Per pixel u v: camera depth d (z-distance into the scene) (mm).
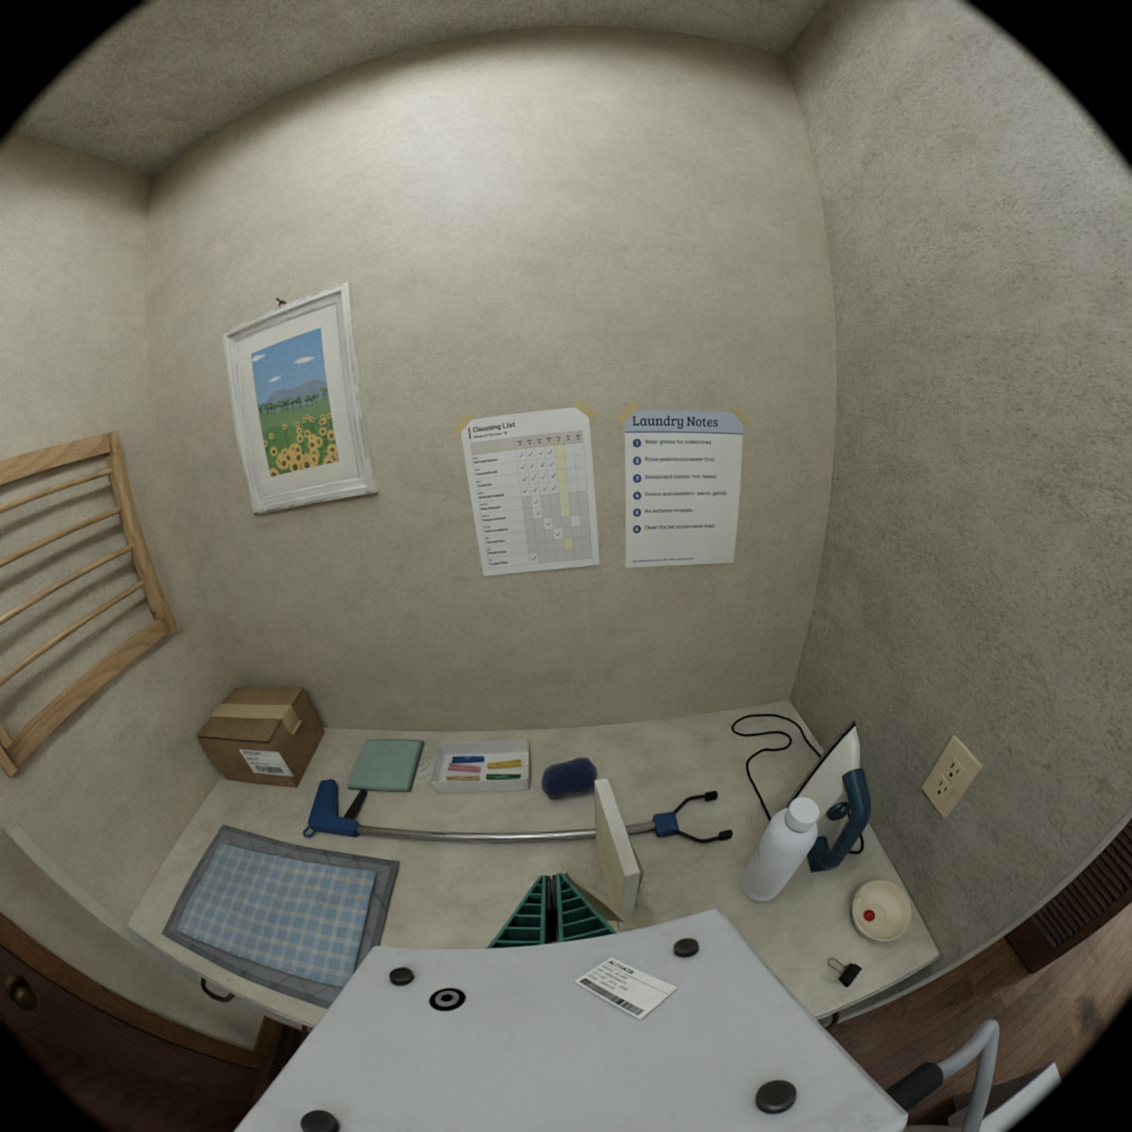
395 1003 53
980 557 327
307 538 701
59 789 284
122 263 356
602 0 212
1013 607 275
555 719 878
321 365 564
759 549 713
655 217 477
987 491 304
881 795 500
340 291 505
